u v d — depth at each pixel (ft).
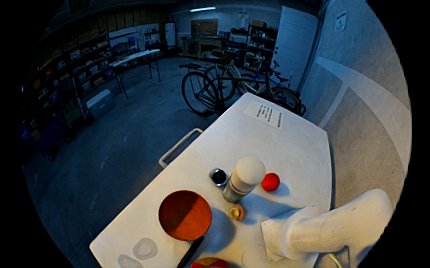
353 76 1.242
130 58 5.779
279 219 0.685
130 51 11.169
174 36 15.085
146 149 4.376
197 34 13.325
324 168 1.113
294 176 1.072
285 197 0.913
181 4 11.317
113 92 7.996
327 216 0.306
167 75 10.163
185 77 5.047
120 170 3.521
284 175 1.088
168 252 0.537
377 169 0.378
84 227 1.377
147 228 0.651
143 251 0.483
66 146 3.450
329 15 2.160
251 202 0.902
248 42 11.393
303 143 1.424
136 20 9.852
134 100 6.952
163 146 4.571
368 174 0.515
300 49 7.236
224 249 0.603
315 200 0.835
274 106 2.037
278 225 0.608
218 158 1.222
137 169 3.700
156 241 0.587
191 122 5.674
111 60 10.257
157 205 0.819
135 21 9.845
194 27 13.364
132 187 3.180
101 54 8.048
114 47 8.912
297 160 1.222
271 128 1.601
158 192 0.906
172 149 1.324
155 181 0.977
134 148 4.331
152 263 0.425
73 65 5.716
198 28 13.210
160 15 12.211
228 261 0.522
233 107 1.891
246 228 0.733
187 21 13.178
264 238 0.645
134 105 6.527
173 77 9.753
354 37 0.868
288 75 9.517
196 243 0.600
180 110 6.298
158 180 0.989
